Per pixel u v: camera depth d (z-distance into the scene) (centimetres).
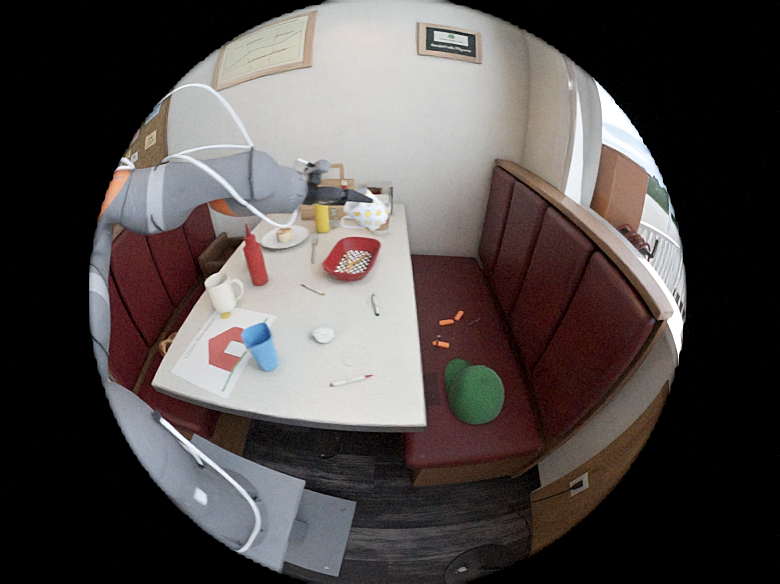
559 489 68.0
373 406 52.6
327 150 120.8
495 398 76.1
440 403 83.8
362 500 92.4
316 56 88.1
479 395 75.9
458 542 74.1
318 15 68.1
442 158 123.1
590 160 75.9
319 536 75.5
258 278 80.2
